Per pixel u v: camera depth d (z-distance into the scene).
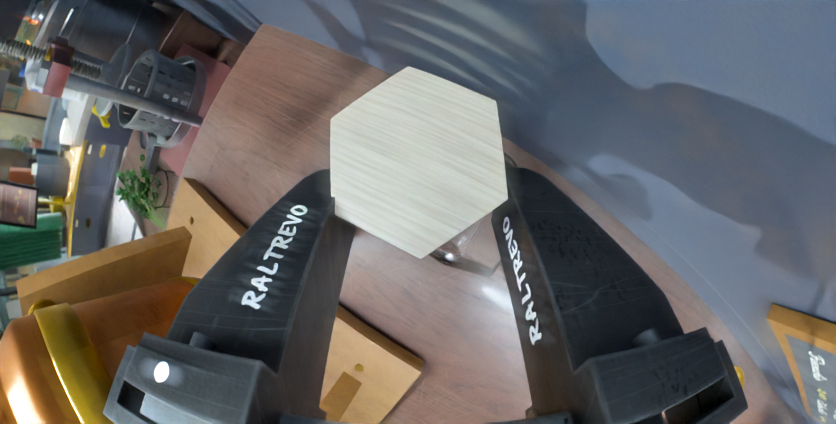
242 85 0.235
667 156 0.088
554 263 0.062
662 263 0.195
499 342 0.214
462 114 0.080
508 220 0.086
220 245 0.213
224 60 0.428
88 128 0.350
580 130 0.124
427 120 0.080
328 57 0.223
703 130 0.060
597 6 0.053
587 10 0.057
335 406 0.169
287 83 0.228
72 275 0.090
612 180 0.147
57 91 0.078
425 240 0.080
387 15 0.123
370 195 0.081
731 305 0.137
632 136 0.096
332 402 0.171
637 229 0.184
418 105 0.081
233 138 0.237
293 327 0.051
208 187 0.243
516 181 0.088
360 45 0.184
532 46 0.089
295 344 0.051
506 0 0.073
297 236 0.069
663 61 0.052
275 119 0.230
